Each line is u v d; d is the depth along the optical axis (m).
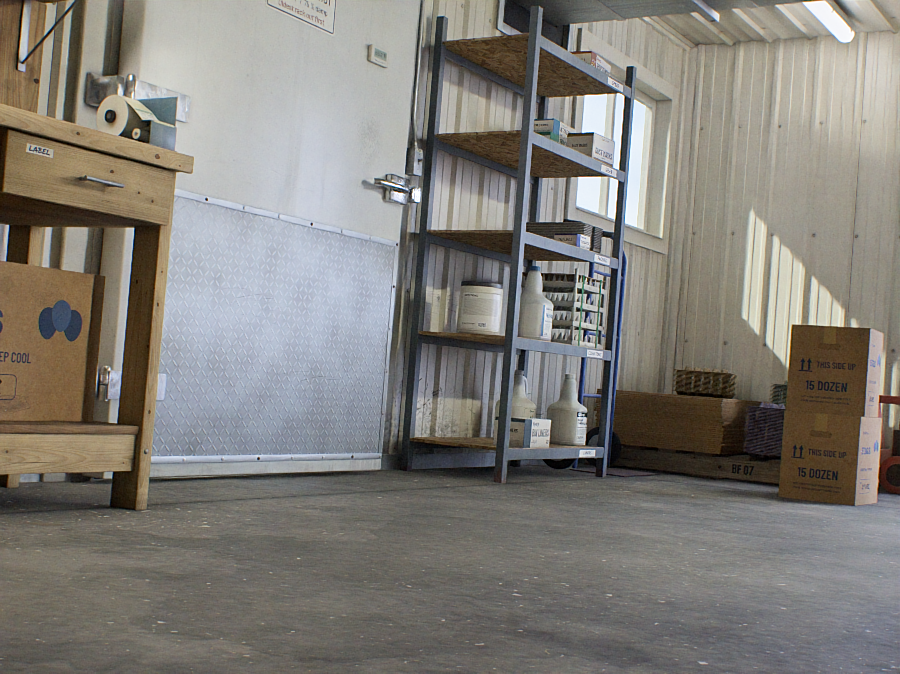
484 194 5.362
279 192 4.046
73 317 2.933
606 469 5.827
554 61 5.052
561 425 5.283
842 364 4.980
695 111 7.187
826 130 6.794
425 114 4.973
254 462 4.009
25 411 2.828
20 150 2.615
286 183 4.074
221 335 3.846
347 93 4.326
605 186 6.603
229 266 3.861
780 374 6.837
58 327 2.896
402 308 4.905
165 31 3.586
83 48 3.461
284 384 4.114
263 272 3.997
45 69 3.397
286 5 4.026
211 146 3.769
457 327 4.869
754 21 6.689
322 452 4.305
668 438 6.024
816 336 5.035
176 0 3.617
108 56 3.538
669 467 5.964
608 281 6.507
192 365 3.745
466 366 5.328
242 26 3.859
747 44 7.070
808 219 6.797
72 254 3.464
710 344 7.060
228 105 3.823
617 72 6.546
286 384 4.122
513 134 4.742
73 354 2.939
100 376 3.459
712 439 5.920
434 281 5.091
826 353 5.012
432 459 5.111
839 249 6.716
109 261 3.520
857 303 6.642
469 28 5.191
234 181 3.863
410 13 4.625
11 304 2.779
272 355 4.055
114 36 3.553
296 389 4.168
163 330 3.636
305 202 4.161
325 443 4.317
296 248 4.131
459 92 5.172
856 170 6.690
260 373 4.009
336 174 4.296
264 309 4.010
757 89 7.020
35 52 3.325
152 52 3.548
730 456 6.316
